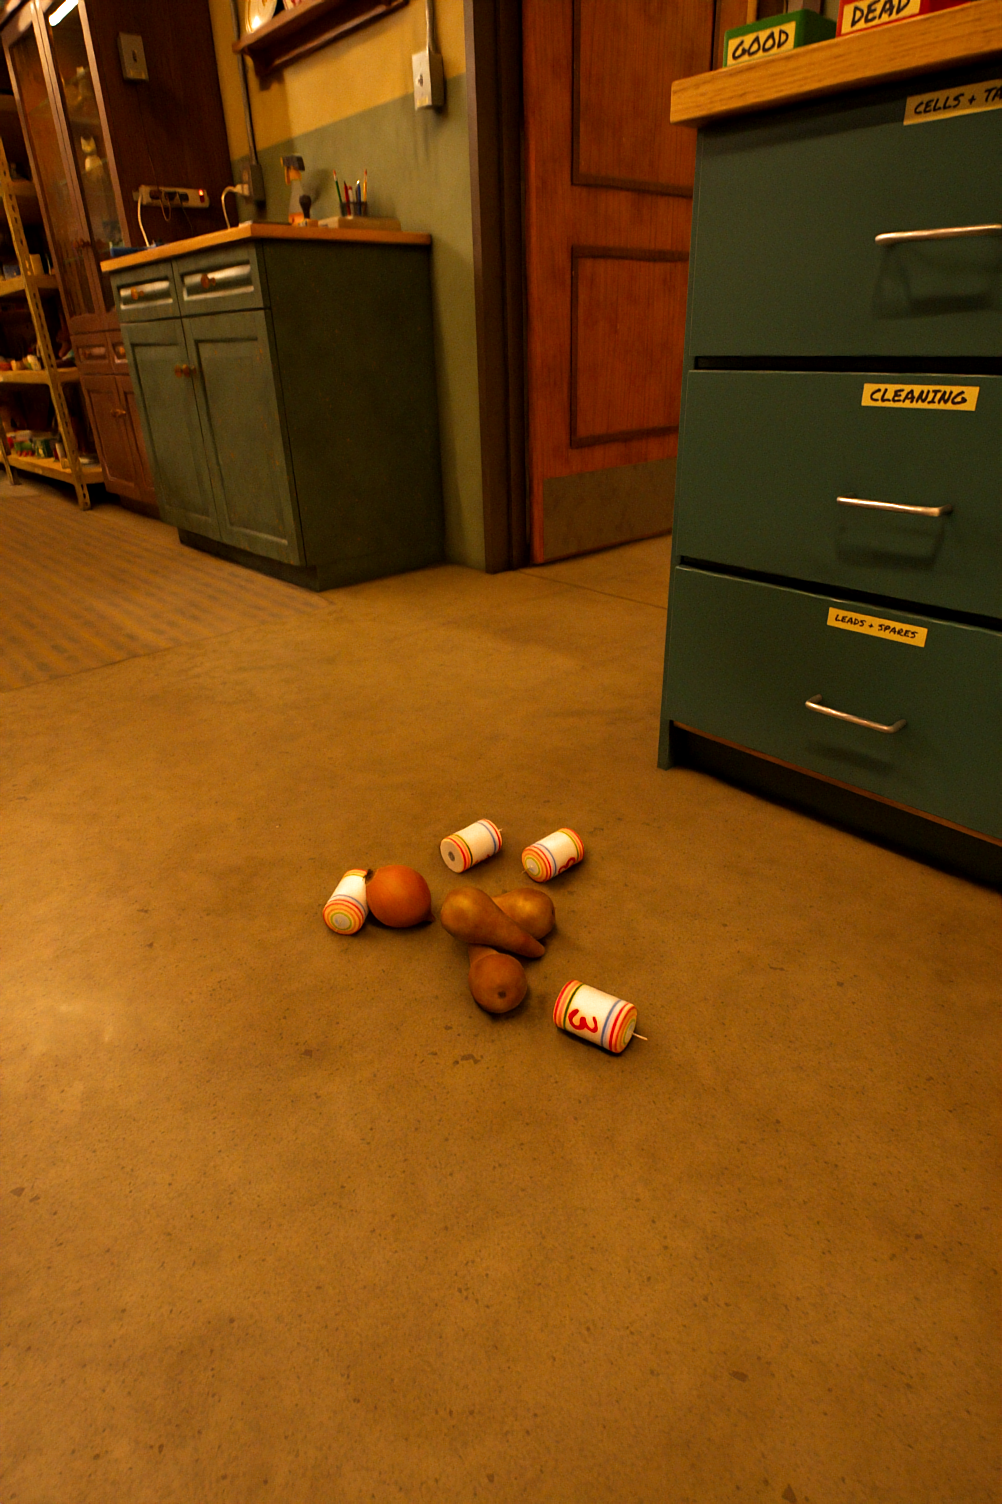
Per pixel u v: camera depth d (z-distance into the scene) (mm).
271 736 1489
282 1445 527
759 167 888
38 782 1359
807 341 914
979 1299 592
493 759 1381
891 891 1028
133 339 2581
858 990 877
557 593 2243
